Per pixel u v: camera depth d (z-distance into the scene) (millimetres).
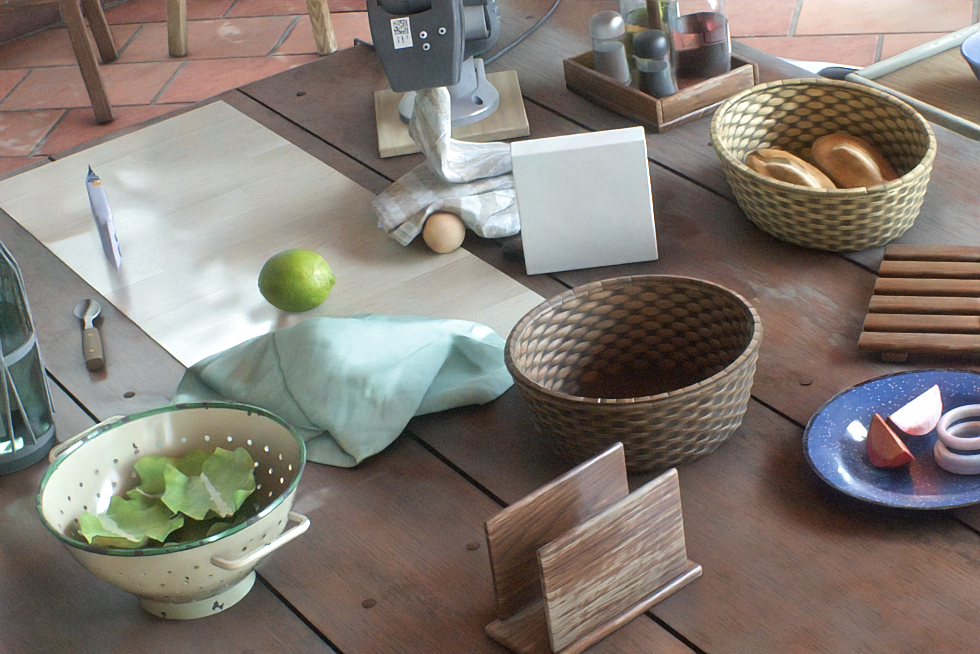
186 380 1984
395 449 1869
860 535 1677
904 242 2065
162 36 5006
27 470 1914
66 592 1746
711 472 1778
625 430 1752
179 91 4708
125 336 2103
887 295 1964
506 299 2066
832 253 2066
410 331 1949
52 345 2106
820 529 1691
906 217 2047
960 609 1582
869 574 1634
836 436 1771
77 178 2430
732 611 1618
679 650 1587
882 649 1556
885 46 4440
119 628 1695
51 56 4996
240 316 2104
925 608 1589
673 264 2087
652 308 1908
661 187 2229
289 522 1794
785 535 1690
